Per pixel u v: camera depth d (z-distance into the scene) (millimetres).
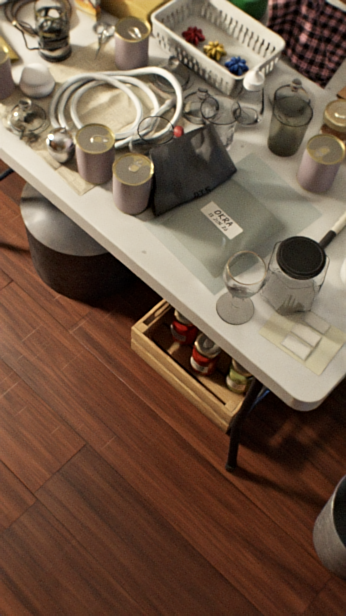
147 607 1726
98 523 1812
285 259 1194
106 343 2051
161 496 1854
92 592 1734
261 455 1921
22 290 2116
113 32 1592
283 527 1834
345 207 1404
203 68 1503
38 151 1424
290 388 1215
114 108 1489
